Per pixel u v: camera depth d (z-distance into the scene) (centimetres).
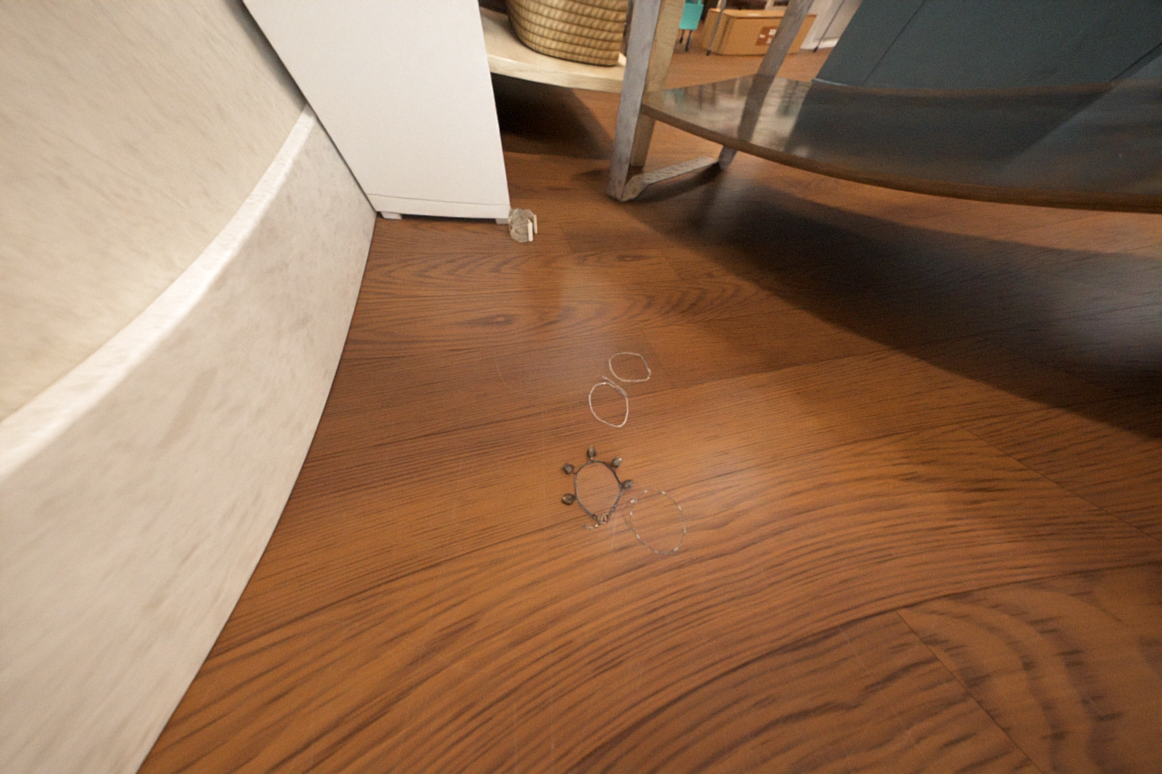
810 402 36.7
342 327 33.4
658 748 18.5
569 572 22.4
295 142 36.1
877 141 47.7
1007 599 26.5
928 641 23.8
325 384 29.0
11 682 14.7
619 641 20.6
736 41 235.4
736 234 65.6
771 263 58.8
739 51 240.1
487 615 20.5
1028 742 22.1
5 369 16.2
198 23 31.7
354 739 17.7
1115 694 24.4
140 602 17.0
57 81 21.2
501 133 86.4
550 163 78.8
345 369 31.3
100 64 23.3
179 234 22.8
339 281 35.0
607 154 89.5
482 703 18.5
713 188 82.1
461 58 39.1
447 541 22.8
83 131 21.1
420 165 45.6
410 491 24.6
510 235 53.5
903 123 53.5
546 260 49.9
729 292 50.6
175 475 18.2
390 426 27.9
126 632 16.7
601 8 70.0
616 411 32.2
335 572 21.3
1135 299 55.4
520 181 69.0
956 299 54.4
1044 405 40.2
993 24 97.9
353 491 24.3
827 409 36.3
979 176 37.9
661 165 89.4
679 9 66.8
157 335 19.0
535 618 20.7
